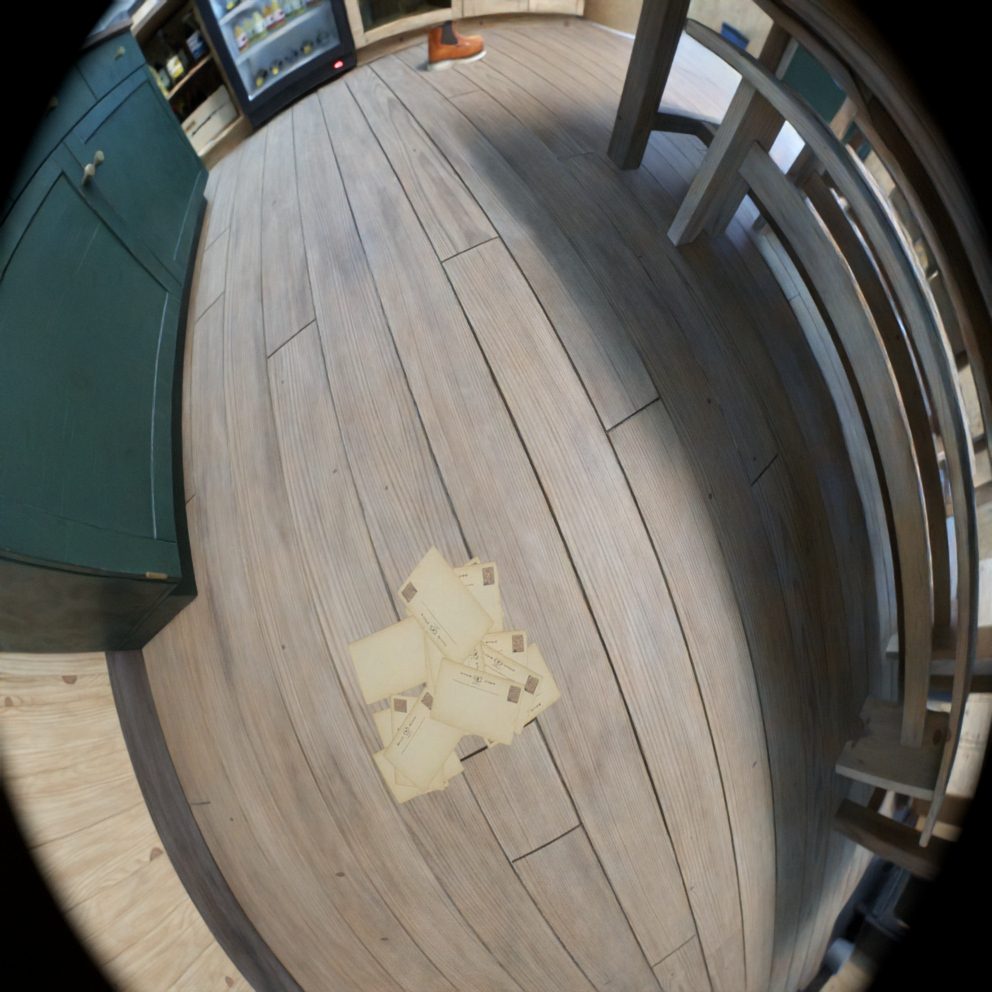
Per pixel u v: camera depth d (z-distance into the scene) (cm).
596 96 74.2
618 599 47.7
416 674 45.9
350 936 35.0
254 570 48.3
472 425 52.3
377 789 42.5
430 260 58.2
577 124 69.0
